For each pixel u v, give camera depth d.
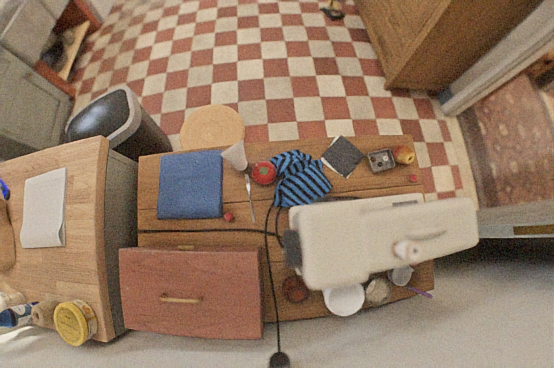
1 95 0.740
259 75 1.536
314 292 0.556
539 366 0.151
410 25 1.016
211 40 1.604
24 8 0.714
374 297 0.517
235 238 0.579
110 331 0.405
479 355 0.247
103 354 0.353
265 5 1.706
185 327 0.405
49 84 1.140
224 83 1.517
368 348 0.388
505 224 0.425
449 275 0.715
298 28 1.647
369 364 0.330
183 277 0.427
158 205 0.573
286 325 0.569
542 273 0.418
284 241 0.336
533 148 1.530
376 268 0.311
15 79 0.823
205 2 1.714
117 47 1.602
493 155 1.483
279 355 0.326
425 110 1.529
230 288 0.427
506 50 0.817
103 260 0.449
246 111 1.475
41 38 0.953
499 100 1.614
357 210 0.331
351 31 1.664
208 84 1.514
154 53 1.577
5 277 0.385
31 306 0.348
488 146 1.498
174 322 0.406
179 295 0.419
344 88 1.534
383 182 0.618
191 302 0.387
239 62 1.558
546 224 0.302
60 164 0.462
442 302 0.511
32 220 0.422
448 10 0.722
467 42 0.912
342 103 1.507
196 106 1.476
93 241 0.429
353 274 0.310
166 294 0.418
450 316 0.420
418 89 1.566
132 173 0.631
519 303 0.341
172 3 1.719
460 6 0.686
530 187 1.442
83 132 0.799
